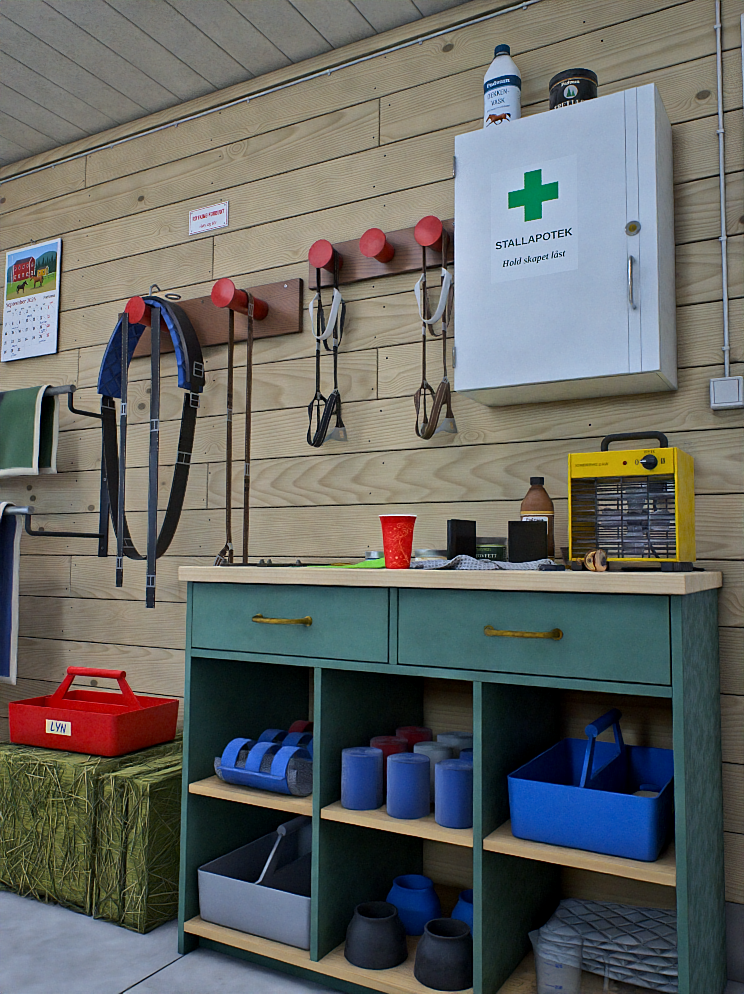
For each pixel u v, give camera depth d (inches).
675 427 72.86
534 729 69.41
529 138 72.62
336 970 63.54
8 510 98.26
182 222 104.48
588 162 69.78
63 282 114.98
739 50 72.52
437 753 67.50
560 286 70.20
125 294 108.66
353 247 90.22
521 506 75.23
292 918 66.89
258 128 99.36
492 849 58.24
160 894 76.66
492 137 74.41
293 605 67.98
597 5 79.30
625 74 77.44
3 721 114.46
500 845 57.98
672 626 53.22
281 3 86.23
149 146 108.46
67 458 111.91
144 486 104.39
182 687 98.84
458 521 72.61
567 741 72.39
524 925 65.74
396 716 77.28
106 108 106.70
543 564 59.72
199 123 104.28
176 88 102.01
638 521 64.94
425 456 84.93
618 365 67.26
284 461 93.80
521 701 66.77
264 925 68.27
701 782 58.16
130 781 77.38
